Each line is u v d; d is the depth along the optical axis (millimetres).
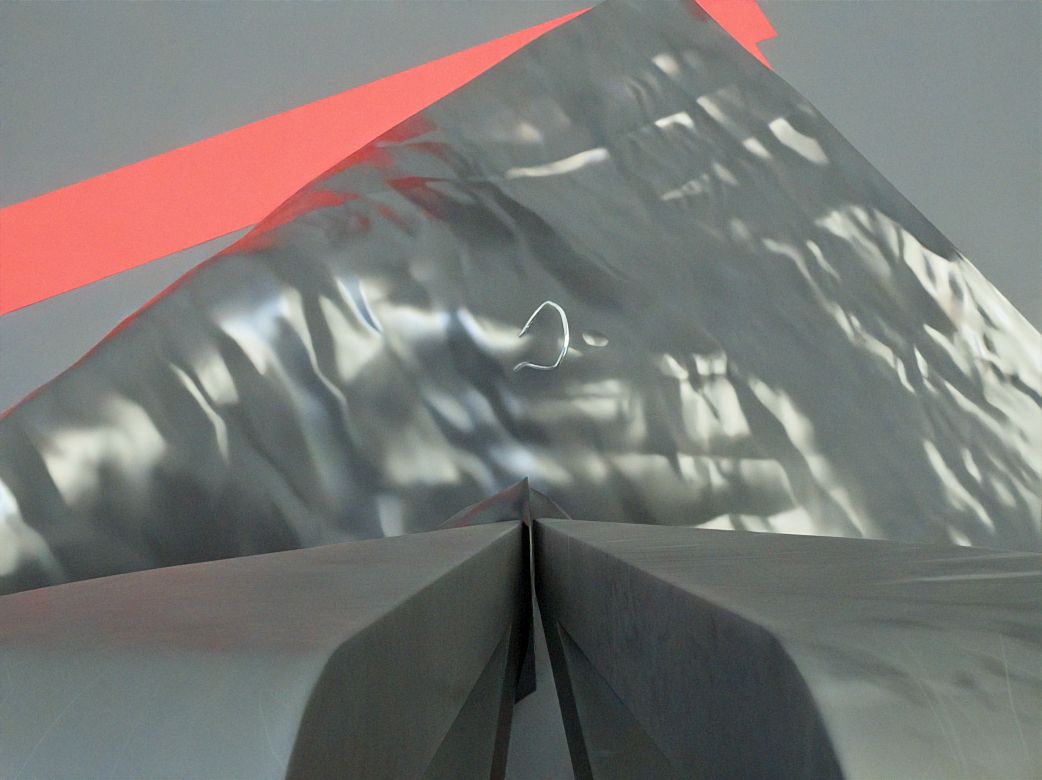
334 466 187
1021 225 231
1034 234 230
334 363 187
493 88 245
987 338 216
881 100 246
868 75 249
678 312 208
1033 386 212
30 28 255
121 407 165
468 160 231
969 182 236
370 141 238
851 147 235
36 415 161
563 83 244
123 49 252
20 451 156
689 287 215
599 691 73
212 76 249
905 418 209
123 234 230
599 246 218
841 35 254
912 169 238
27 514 154
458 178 225
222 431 174
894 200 229
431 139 235
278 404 182
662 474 194
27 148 240
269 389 181
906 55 252
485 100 243
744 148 236
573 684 73
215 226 231
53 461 158
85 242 229
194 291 184
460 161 230
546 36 250
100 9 257
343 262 192
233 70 249
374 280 192
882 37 254
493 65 248
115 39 253
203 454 171
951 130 242
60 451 159
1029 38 254
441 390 190
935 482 203
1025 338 215
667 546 55
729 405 199
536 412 192
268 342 181
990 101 246
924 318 219
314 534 185
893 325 218
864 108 245
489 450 192
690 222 228
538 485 193
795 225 228
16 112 244
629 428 194
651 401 196
